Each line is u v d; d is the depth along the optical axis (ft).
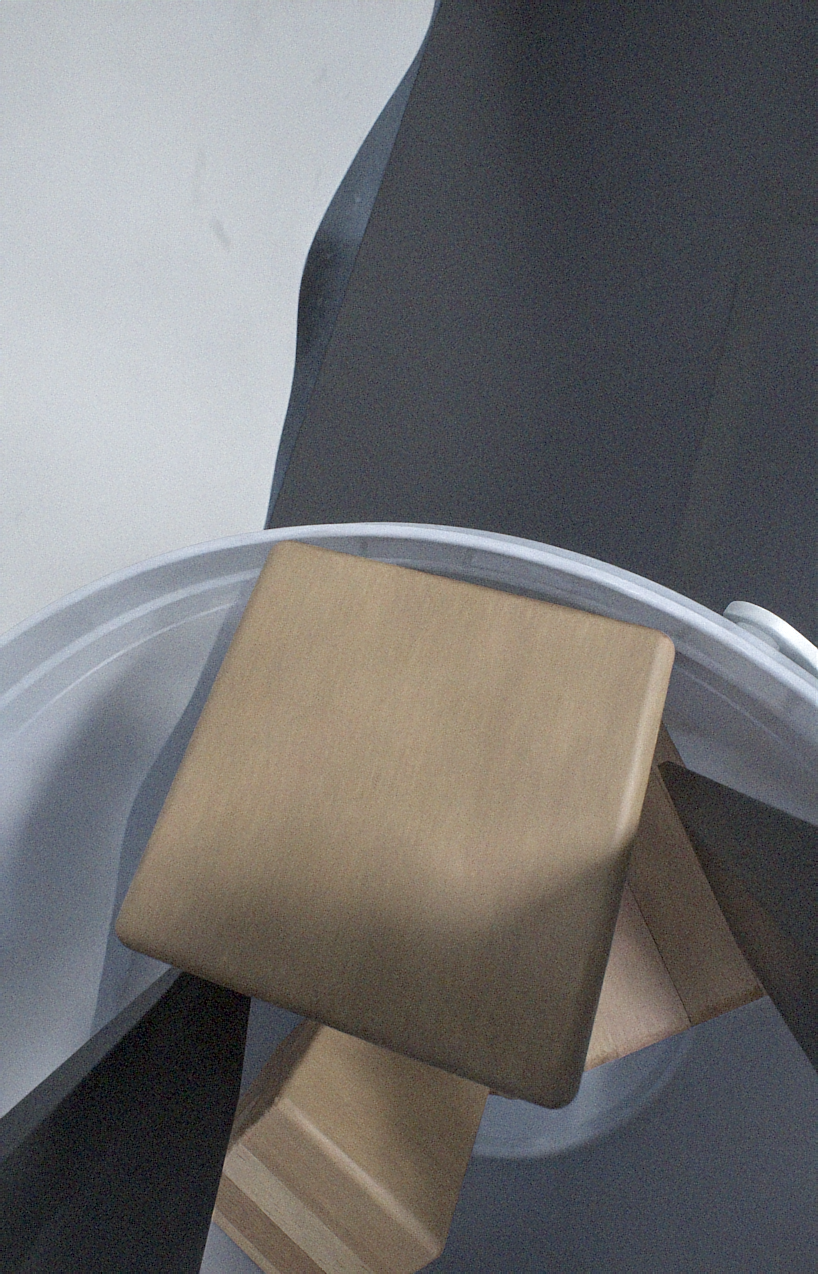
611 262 0.977
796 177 0.939
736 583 0.867
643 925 0.371
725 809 0.225
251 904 0.237
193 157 0.786
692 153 0.978
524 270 1.004
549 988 0.219
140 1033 0.273
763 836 0.200
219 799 0.250
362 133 1.096
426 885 0.233
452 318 1.017
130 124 0.677
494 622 0.263
